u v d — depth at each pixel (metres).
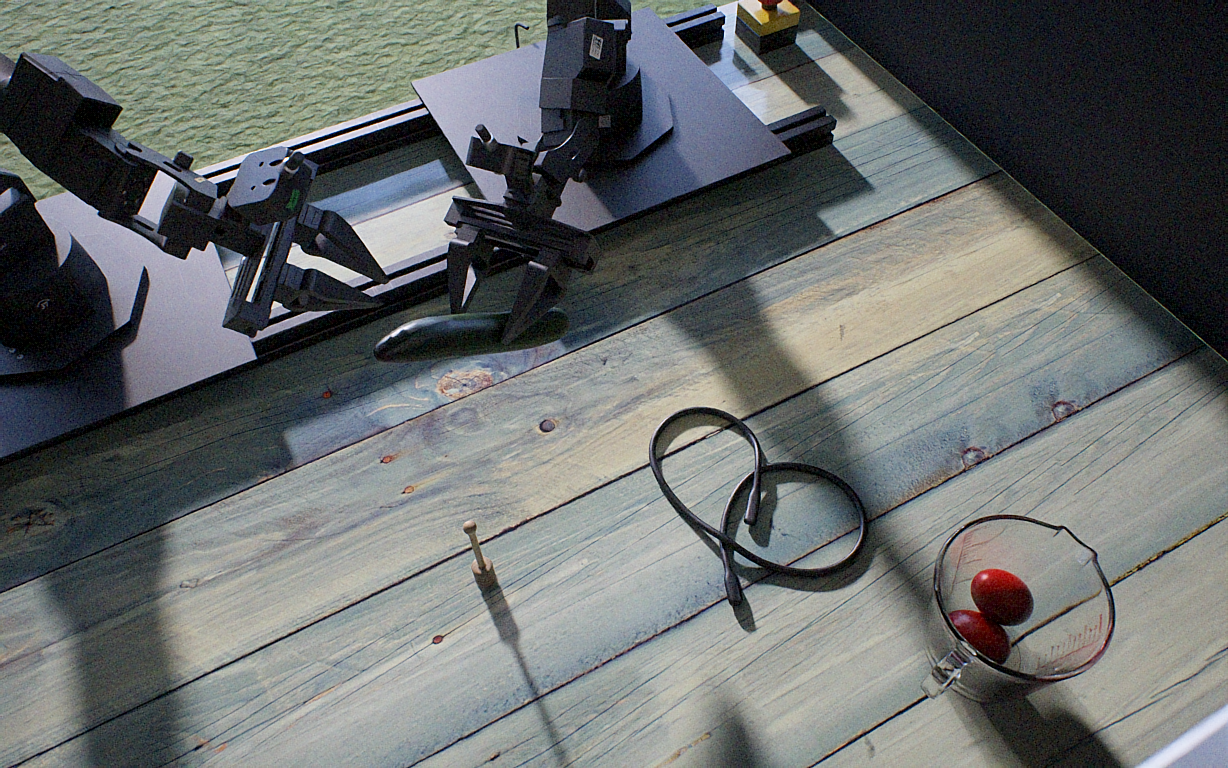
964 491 0.956
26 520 0.955
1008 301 1.108
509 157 0.778
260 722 0.829
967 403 1.021
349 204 1.228
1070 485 0.958
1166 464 0.971
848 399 1.027
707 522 0.940
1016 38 1.140
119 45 2.773
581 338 1.085
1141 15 0.980
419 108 1.291
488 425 1.015
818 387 1.038
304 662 0.861
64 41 2.790
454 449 0.997
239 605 0.895
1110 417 1.007
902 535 0.927
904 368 1.051
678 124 1.243
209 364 1.013
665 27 1.378
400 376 1.057
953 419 1.009
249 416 1.027
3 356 1.013
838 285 1.128
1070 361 1.053
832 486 0.962
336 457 0.994
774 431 1.004
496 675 0.850
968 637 0.815
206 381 1.005
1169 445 0.985
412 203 1.227
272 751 0.814
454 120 1.256
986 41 1.185
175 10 2.879
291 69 2.686
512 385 1.046
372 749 0.813
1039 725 0.816
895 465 0.976
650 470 0.977
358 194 1.240
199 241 0.700
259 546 0.932
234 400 1.041
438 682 0.848
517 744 0.814
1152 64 0.991
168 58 2.729
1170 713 0.820
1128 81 1.024
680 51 1.341
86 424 0.969
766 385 1.040
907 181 1.237
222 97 2.613
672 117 1.252
